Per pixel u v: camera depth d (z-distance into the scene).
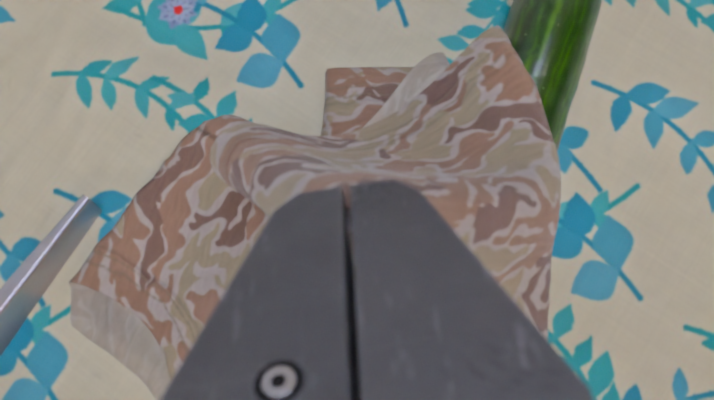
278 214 0.127
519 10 0.248
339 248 0.116
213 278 0.251
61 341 0.256
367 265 0.111
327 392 0.091
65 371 0.253
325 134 0.265
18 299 0.247
